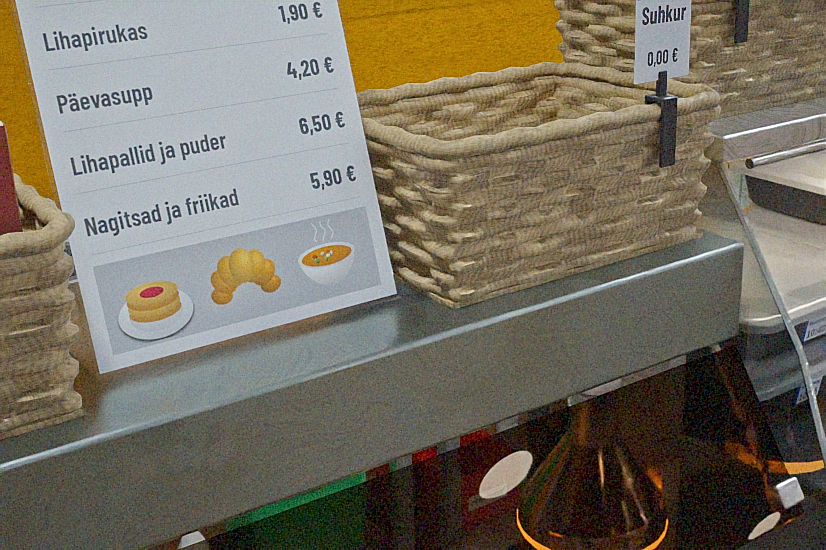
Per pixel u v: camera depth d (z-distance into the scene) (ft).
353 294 2.386
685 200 2.721
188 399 2.033
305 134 2.333
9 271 1.806
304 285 2.326
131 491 1.970
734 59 2.975
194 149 2.206
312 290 2.335
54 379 1.934
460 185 2.287
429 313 2.381
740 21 2.874
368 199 2.409
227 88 2.244
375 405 2.226
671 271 2.612
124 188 2.131
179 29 2.193
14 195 1.848
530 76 3.046
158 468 1.988
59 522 1.907
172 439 1.988
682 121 2.595
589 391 2.808
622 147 2.504
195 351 2.237
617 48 3.105
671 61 2.524
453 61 9.732
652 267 2.595
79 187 2.086
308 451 2.164
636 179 2.580
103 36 2.114
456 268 2.366
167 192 2.176
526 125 3.059
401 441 2.290
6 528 1.855
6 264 1.799
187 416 1.993
